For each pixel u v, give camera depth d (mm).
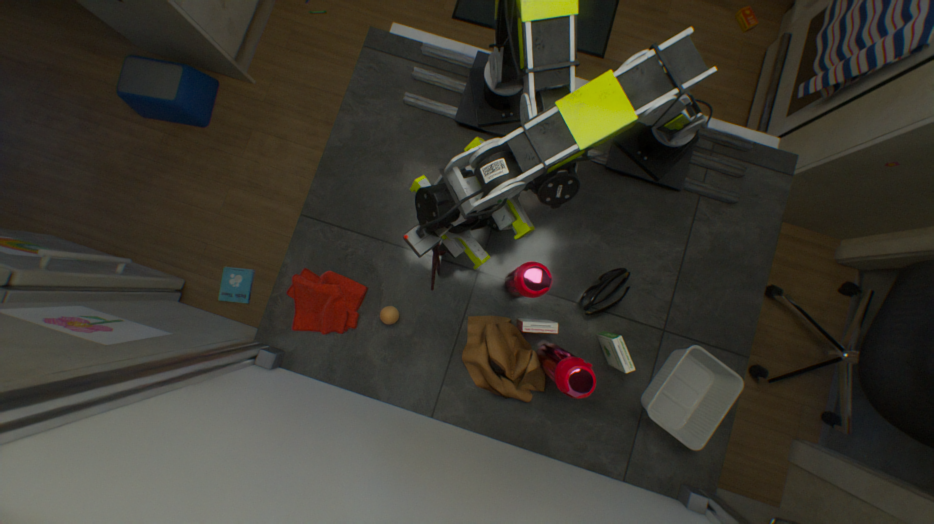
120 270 1298
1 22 1715
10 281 983
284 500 395
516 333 757
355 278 798
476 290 795
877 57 998
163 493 353
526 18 406
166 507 338
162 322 1150
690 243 804
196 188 1638
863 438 1532
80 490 327
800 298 1588
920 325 984
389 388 776
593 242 805
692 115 635
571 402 773
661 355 781
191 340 1078
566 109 420
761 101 1561
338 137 828
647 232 807
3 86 1685
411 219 810
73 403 404
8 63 1695
